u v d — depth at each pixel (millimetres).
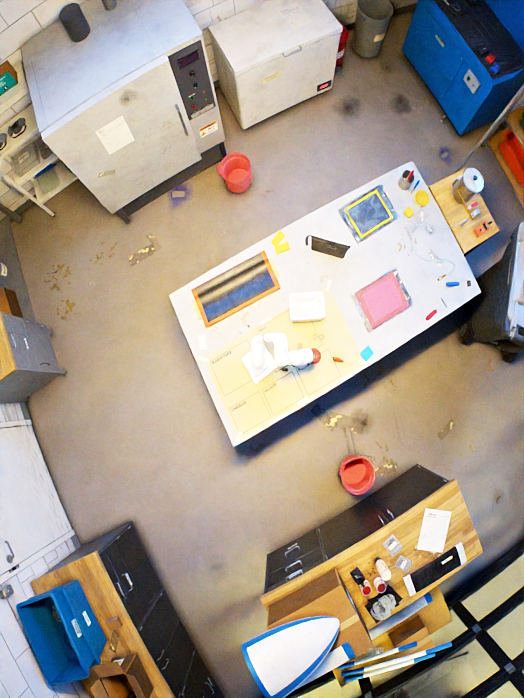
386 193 2646
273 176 3674
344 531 2835
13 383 2911
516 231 2498
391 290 2609
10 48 2136
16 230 3724
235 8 2948
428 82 3617
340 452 3396
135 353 3541
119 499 3408
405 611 2635
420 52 3455
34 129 2640
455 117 3509
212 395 2584
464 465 3340
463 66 3012
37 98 2093
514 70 2791
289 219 3623
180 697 2478
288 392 2570
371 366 3463
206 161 3581
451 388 3417
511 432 3351
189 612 3279
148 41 2101
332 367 2577
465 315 3481
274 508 3363
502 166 3503
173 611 3152
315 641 1938
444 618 2621
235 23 2935
